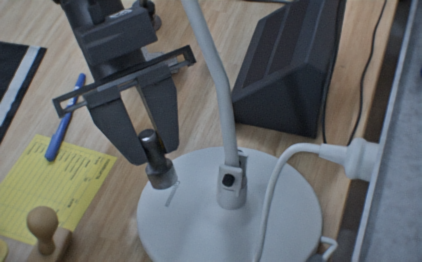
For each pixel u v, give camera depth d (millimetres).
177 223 927
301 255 907
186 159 998
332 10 1052
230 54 1159
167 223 929
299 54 1001
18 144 1035
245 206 927
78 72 1127
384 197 521
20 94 1093
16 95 1091
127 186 993
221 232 916
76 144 1037
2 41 1164
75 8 877
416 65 606
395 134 559
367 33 1198
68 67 1133
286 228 927
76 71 1128
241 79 1068
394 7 1241
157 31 1189
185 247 907
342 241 2052
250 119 1056
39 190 985
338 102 1100
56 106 877
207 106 1088
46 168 1008
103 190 988
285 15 1108
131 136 888
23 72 1122
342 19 1090
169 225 927
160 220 932
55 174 1002
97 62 807
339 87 1119
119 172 1008
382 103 2387
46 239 880
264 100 1029
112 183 996
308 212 947
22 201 973
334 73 1138
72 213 963
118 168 1012
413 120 568
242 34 1189
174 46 1168
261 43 1099
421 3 657
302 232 927
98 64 809
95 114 884
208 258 898
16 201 973
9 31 1181
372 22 1215
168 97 897
